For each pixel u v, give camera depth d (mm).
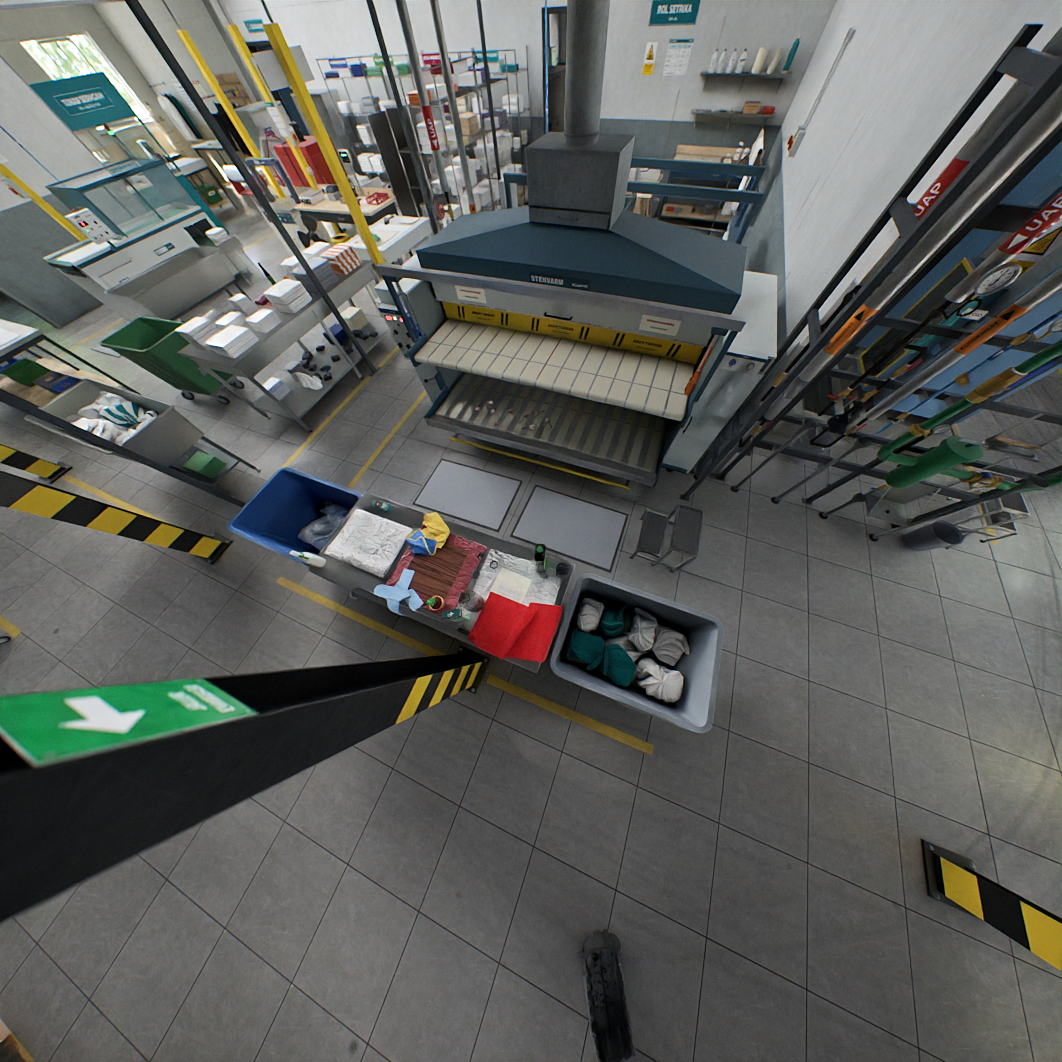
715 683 1310
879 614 2153
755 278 1957
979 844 1572
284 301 2639
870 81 1759
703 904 1522
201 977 1455
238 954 1490
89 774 308
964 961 1386
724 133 4482
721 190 2275
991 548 2350
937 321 2086
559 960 1451
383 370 3698
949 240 1082
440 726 1944
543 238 1754
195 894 1599
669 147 4808
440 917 1536
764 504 2616
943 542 2159
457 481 2838
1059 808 1622
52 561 2625
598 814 1711
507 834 1684
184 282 3439
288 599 2377
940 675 1955
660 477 2785
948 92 1066
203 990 1435
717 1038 1318
